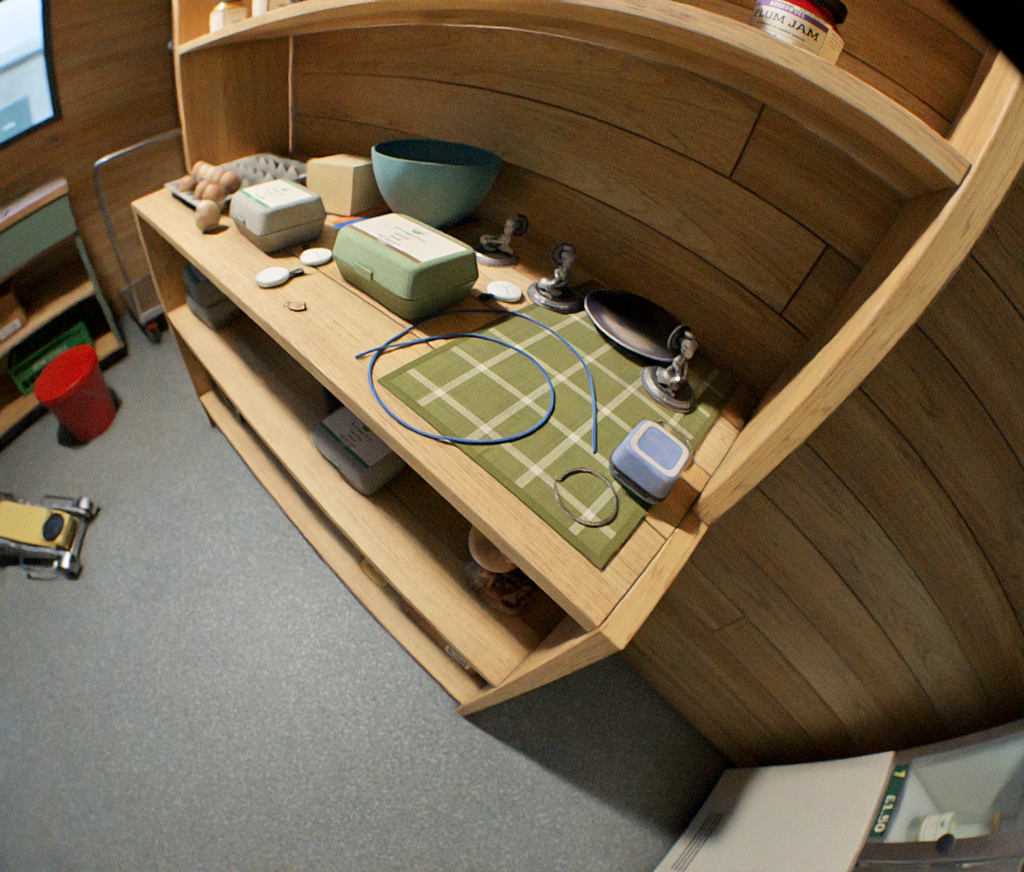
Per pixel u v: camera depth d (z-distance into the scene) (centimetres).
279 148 73.2
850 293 27.0
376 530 68.0
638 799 95.6
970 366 22.9
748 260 38.6
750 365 47.4
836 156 21.8
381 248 37.6
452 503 34.4
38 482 108.6
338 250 41.0
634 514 34.4
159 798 76.3
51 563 97.5
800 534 55.1
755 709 84.7
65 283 107.5
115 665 89.8
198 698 91.7
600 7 12.0
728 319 45.8
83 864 58.9
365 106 56.4
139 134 93.2
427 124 53.1
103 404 116.7
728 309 44.9
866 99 7.2
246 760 87.1
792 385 29.0
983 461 25.9
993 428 23.2
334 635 106.6
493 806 91.6
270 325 39.9
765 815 65.5
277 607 107.4
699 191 36.8
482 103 44.7
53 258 103.8
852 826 42.2
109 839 65.9
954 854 18.9
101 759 76.4
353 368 38.0
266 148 70.9
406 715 99.9
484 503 33.0
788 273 35.8
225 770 84.6
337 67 51.2
